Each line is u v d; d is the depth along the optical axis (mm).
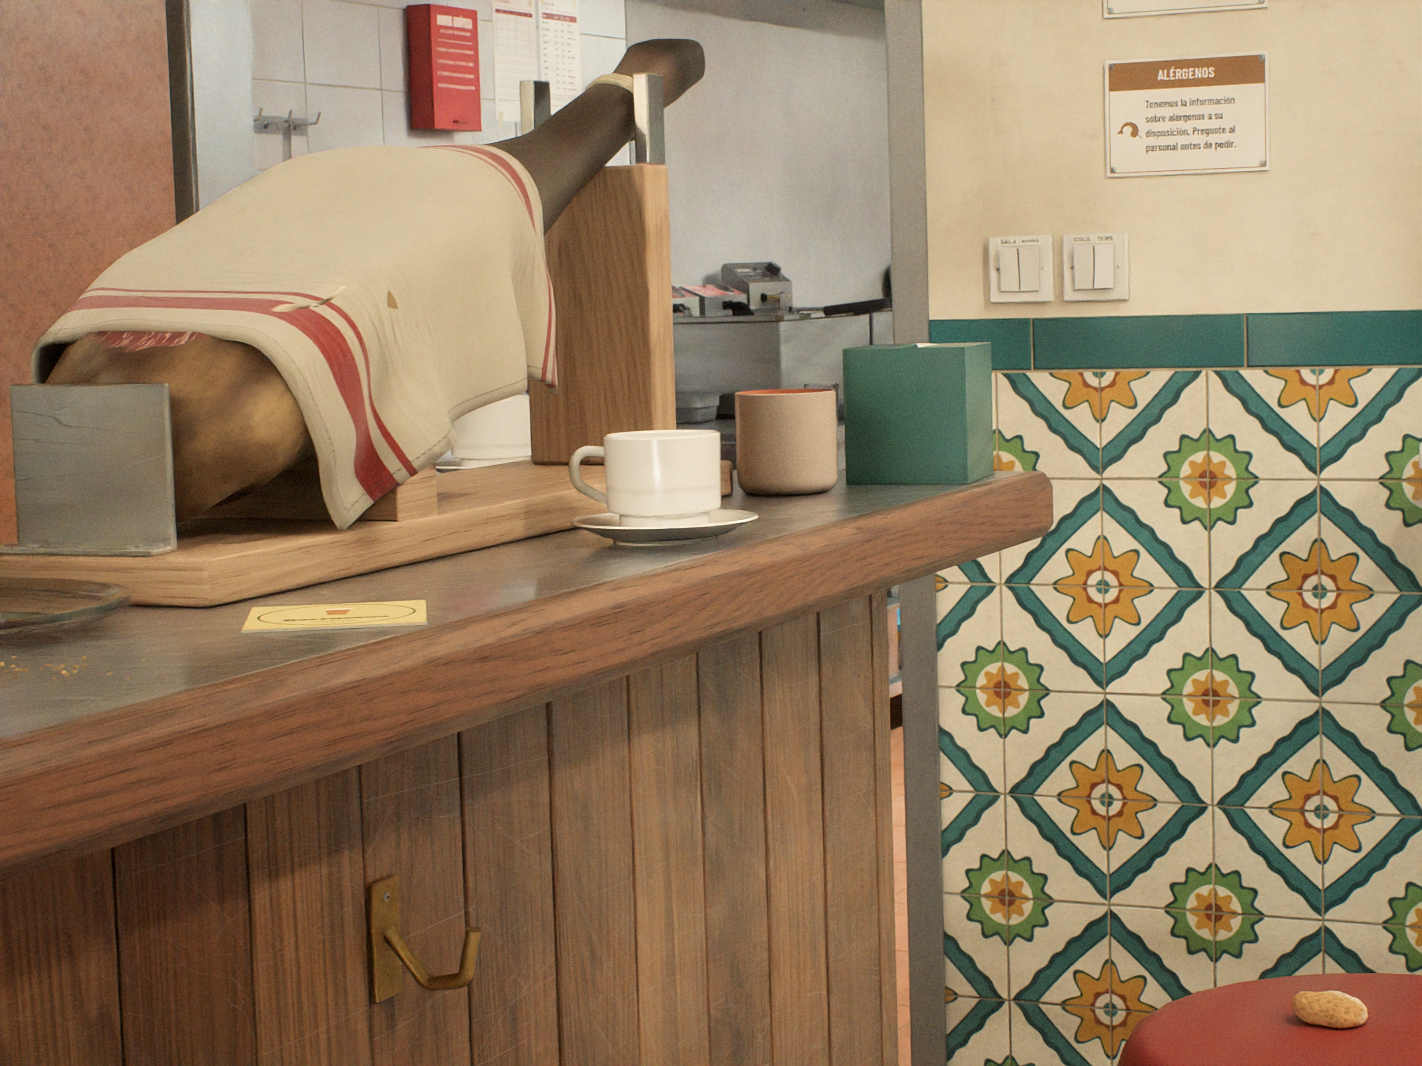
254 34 5483
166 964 1408
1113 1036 3593
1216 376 3447
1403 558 3372
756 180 7739
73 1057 1340
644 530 1759
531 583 1591
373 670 1326
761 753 2099
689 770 1979
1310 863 3459
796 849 2163
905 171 3586
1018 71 3517
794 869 2160
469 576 1638
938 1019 3688
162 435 1545
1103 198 3486
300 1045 1521
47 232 3758
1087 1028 3608
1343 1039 1707
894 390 2198
